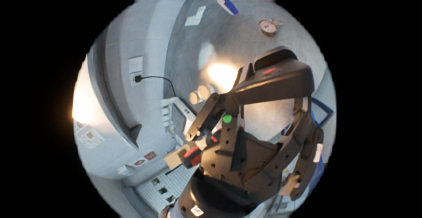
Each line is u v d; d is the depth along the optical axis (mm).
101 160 264
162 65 440
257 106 231
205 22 197
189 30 263
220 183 51
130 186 723
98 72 89
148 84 461
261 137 251
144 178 1154
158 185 1174
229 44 202
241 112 77
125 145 577
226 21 152
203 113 81
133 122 542
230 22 148
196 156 164
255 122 253
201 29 228
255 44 149
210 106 78
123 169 618
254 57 174
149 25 166
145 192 892
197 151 172
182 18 224
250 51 172
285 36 65
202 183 51
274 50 59
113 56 143
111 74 196
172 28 267
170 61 439
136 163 962
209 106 79
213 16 161
